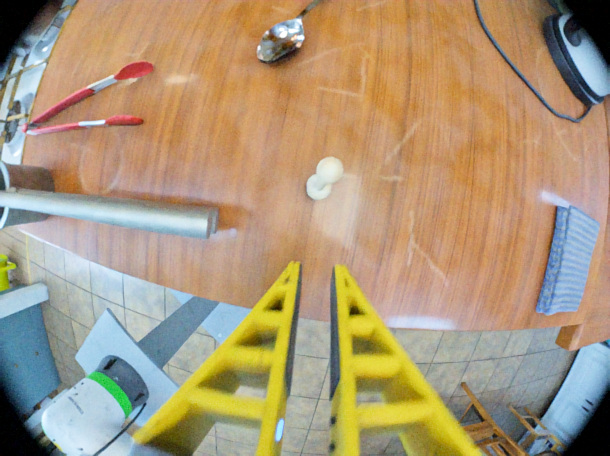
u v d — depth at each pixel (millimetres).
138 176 214
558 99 196
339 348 60
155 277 223
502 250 217
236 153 211
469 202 213
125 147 211
